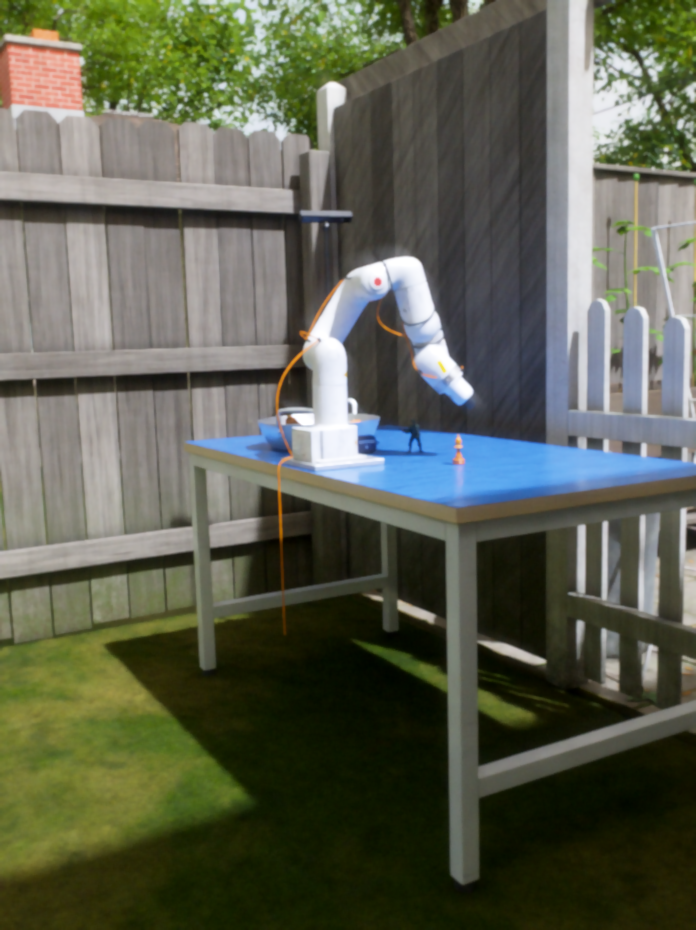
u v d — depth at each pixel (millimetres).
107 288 3281
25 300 3145
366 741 2389
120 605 3428
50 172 3145
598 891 1719
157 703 2682
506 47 2681
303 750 2347
